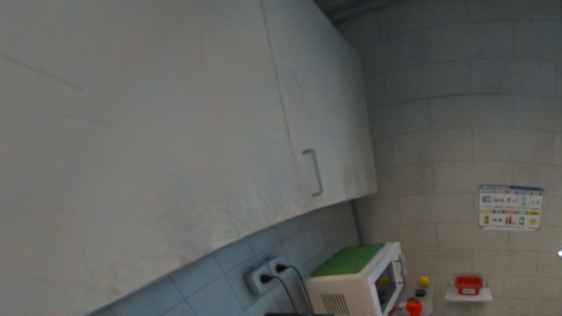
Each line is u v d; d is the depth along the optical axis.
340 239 1.193
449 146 0.998
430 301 1.082
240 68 0.197
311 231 0.904
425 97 0.830
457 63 0.693
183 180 0.179
